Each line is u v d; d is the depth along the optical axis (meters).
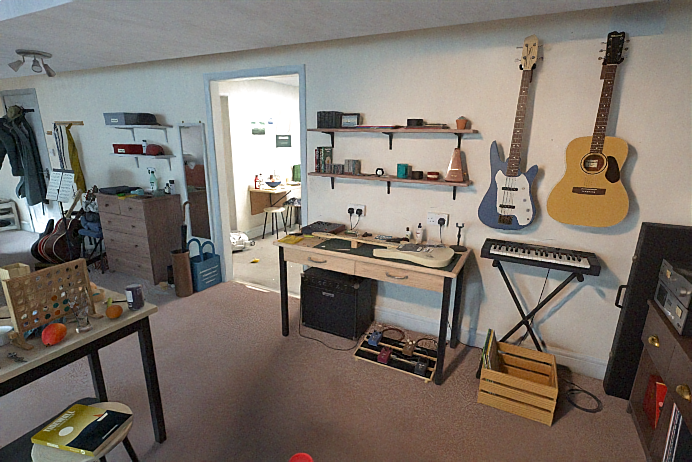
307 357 2.523
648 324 1.876
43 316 1.366
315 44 2.710
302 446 1.801
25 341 1.351
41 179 4.983
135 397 2.118
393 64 2.483
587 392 2.210
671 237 1.878
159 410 1.768
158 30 1.899
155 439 1.810
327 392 2.183
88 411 1.371
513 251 2.165
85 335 1.397
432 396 2.163
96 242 4.656
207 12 1.606
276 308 3.229
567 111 2.095
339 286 2.668
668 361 1.588
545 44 2.067
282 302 2.704
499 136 2.288
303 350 2.605
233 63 3.093
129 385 2.218
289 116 5.832
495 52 2.190
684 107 1.863
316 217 3.077
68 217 4.294
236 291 3.565
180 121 3.547
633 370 2.103
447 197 2.529
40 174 4.967
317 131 2.733
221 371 2.361
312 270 2.841
